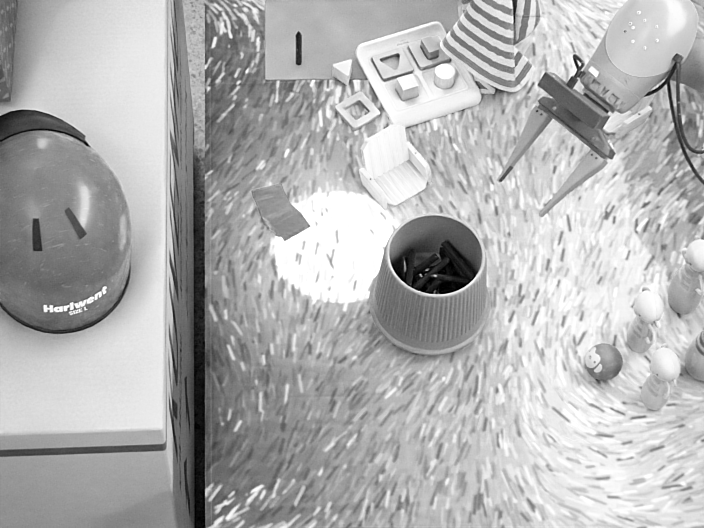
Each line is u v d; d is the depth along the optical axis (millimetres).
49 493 2684
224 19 3139
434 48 3058
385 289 2702
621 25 2658
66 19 2906
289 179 2956
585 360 2740
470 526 2626
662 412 2733
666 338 2804
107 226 2476
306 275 2856
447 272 2762
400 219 2917
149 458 2593
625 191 2955
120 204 2514
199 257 3859
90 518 2777
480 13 2930
